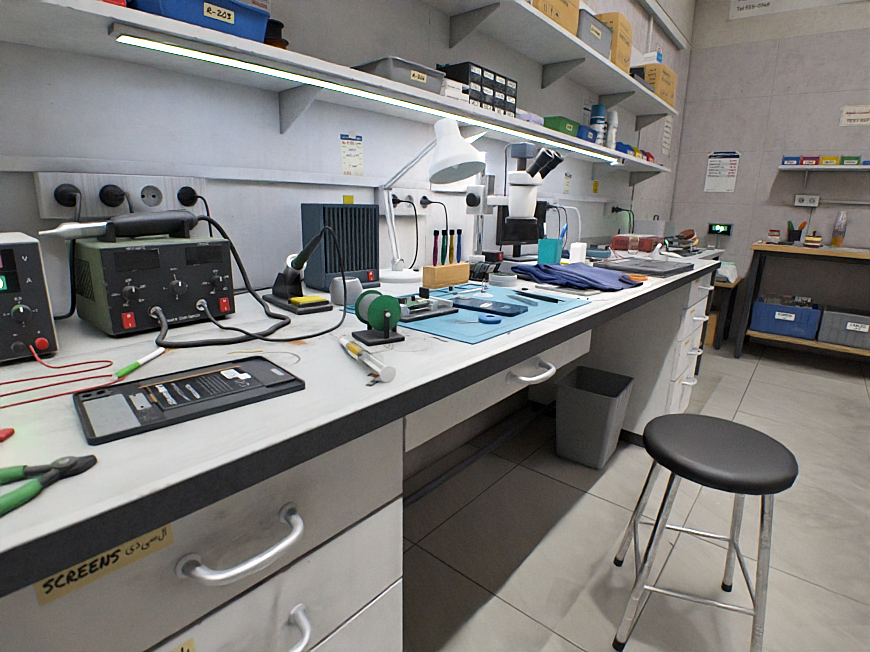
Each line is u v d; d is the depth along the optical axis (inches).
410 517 57.70
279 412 17.05
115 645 12.98
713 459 35.23
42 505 11.24
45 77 27.67
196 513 14.33
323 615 19.69
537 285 45.02
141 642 13.59
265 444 14.74
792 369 115.79
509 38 60.85
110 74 30.33
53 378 19.51
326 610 19.78
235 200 38.94
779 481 32.93
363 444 19.66
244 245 40.34
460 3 50.44
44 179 27.58
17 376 19.58
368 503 20.61
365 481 20.19
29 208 28.43
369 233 42.21
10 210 27.70
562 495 62.82
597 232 101.36
